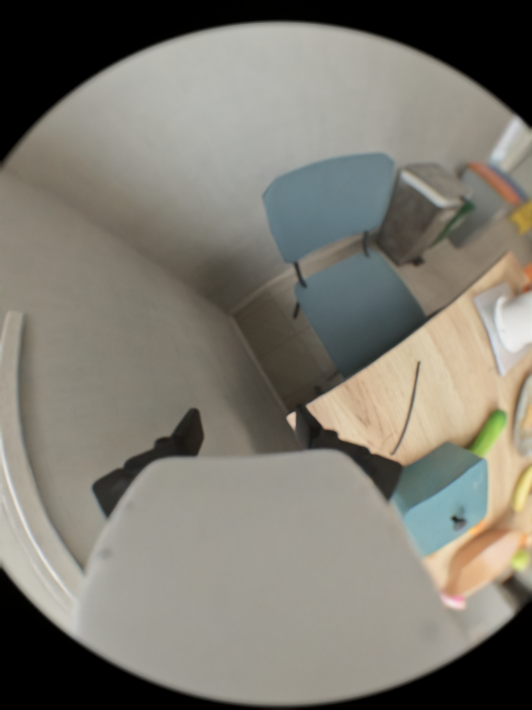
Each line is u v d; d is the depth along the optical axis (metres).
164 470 0.052
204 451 0.278
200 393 0.376
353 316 0.529
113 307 0.230
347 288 0.542
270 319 1.050
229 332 0.877
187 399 0.322
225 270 0.715
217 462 0.062
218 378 0.500
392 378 0.230
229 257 0.654
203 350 0.507
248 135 0.214
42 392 0.077
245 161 0.292
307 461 0.064
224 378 0.536
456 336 0.207
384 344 0.501
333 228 0.386
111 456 0.127
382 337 0.503
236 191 0.382
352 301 0.535
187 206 0.350
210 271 0.668
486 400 0.183
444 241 0.817
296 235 0.369
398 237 0.727
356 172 0.226
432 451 0.198
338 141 0.281
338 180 0.244
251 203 0.452
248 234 0.586
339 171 0.222
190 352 0.431
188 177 0.267
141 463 0.064
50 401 0.084
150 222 0.324
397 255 0.837
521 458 0.134
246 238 0.602
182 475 0.051
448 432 0.200
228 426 0.401
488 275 0.186
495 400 0.177
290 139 0.256
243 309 1.091
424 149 0.282
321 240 0.418
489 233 0.677
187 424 0.098
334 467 0.059
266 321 1.054
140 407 0.207
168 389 0.286
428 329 0.220
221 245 0.571
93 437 0.118
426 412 0.214
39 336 0.085
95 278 0.198
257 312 1.070
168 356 0.335
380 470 0.069
